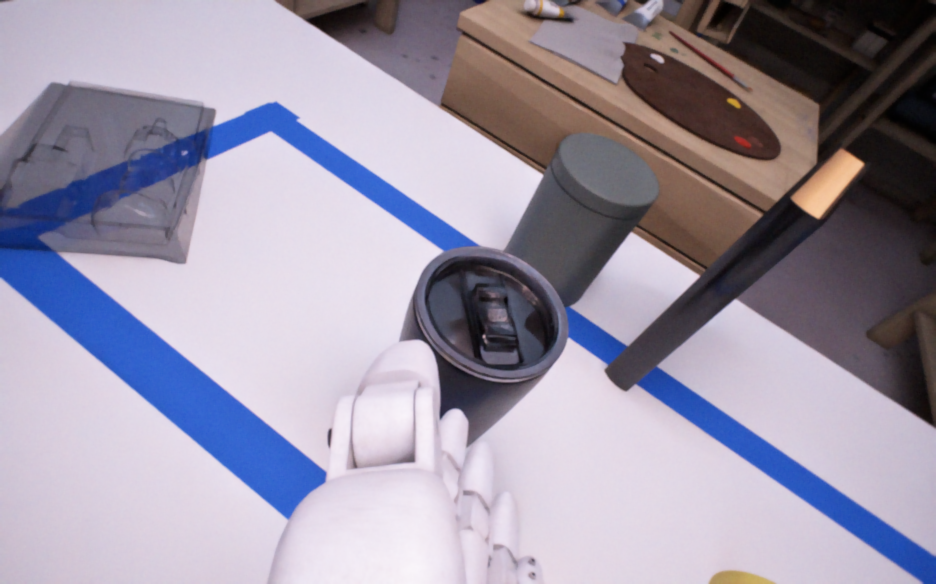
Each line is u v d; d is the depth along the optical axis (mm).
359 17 2283
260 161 528
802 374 583
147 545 301
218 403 363
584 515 396
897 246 2520
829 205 337
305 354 408
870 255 2370
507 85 705
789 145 750
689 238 705
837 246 2324
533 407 443
